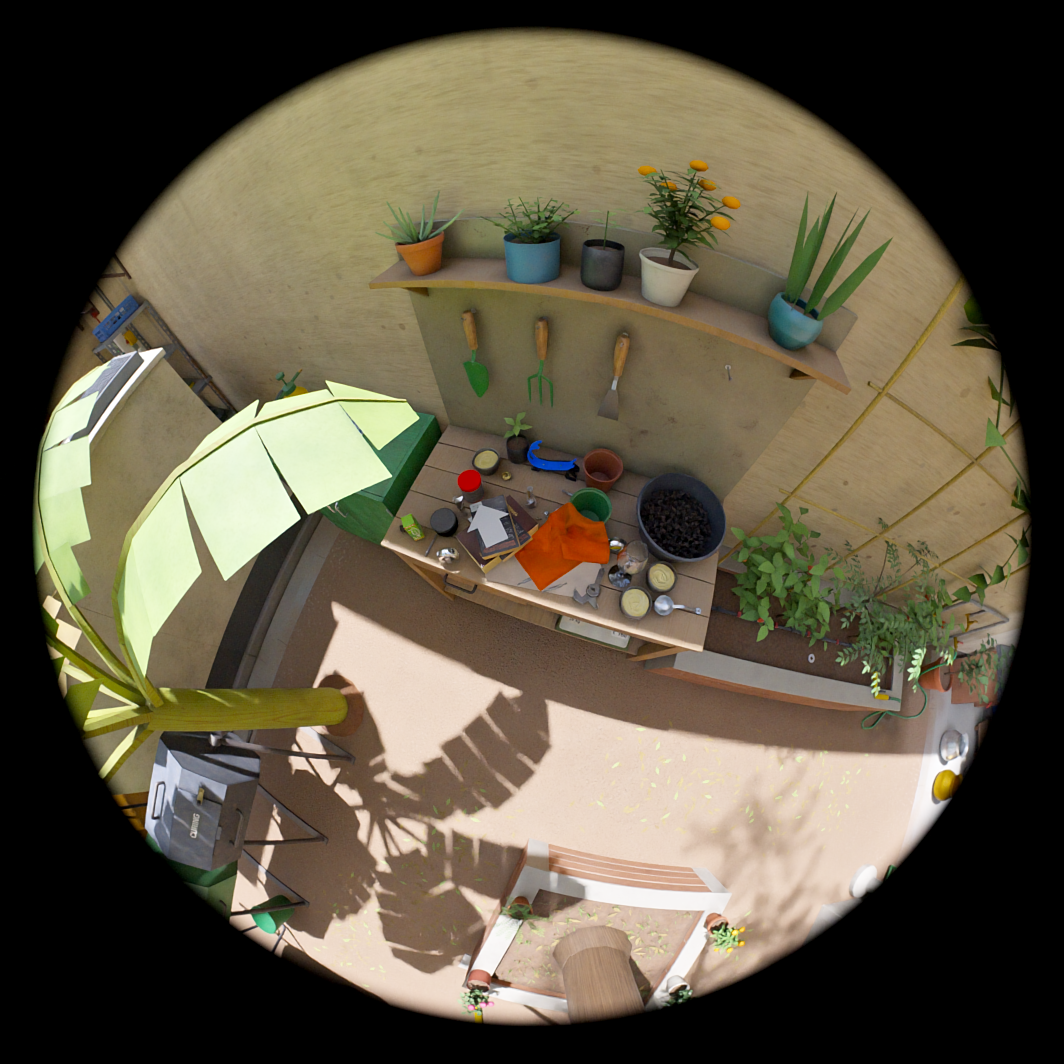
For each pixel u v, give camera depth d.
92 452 0.544
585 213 0.488
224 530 0.361
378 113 0.311
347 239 0.638
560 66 0.215
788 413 0.679
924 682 1.249
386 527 1.427
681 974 0.577
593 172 0.401
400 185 0.485
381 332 0.965
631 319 0.658
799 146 0.205
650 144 0.317
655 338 0.679
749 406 0.724
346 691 1.560
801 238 0.293
